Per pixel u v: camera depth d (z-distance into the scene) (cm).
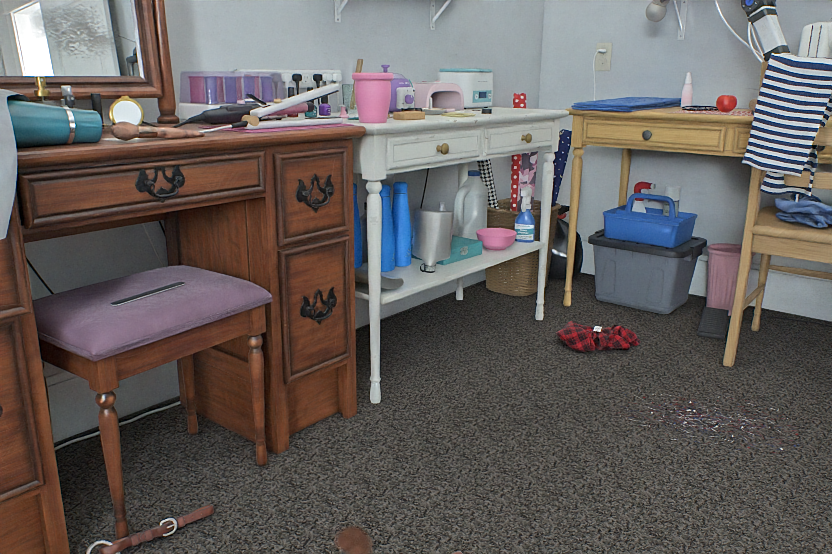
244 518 146.5
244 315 153.0
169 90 168.1
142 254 185.9
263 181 150.4
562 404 198.0
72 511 148.2
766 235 212.9
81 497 153.1
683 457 171.3
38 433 124.2
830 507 152.1
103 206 124.6
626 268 276.0
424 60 258.6
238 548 137.3
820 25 223.3
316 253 166.7
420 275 212.6
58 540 130.9
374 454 171.3
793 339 248.2
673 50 283.4
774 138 196.9
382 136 177.7
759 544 139.9
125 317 131.1
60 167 118.7
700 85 279.8
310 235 163.9
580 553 136.8
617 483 160.2
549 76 319.8
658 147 244.0
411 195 267.2
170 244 181.5
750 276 281.3
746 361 228.8
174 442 175.9
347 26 226.6
